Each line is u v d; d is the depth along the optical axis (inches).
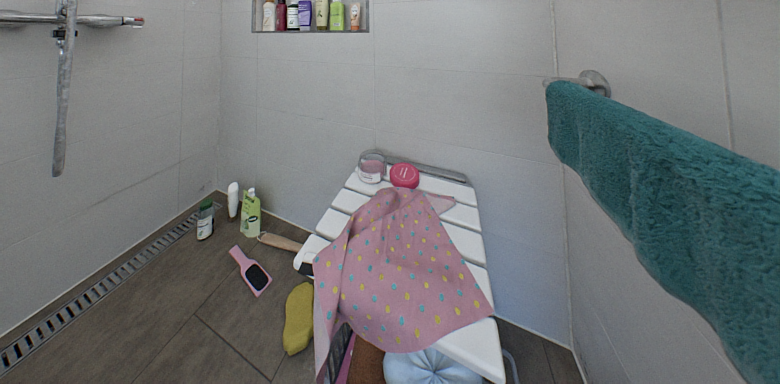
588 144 9.49
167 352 18.60
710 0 7.98
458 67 22.99
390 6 26.41
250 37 36.32
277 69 33.52
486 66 21.93
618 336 13.09
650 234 6.53
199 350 18.68
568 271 18.50
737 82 7.30
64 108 19.71
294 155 31.42
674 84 9.35
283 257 26.30
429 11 24.48
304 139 30.82
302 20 32.99
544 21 20.15
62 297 22.63
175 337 19.51
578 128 10.68
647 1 10.50
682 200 5.97
